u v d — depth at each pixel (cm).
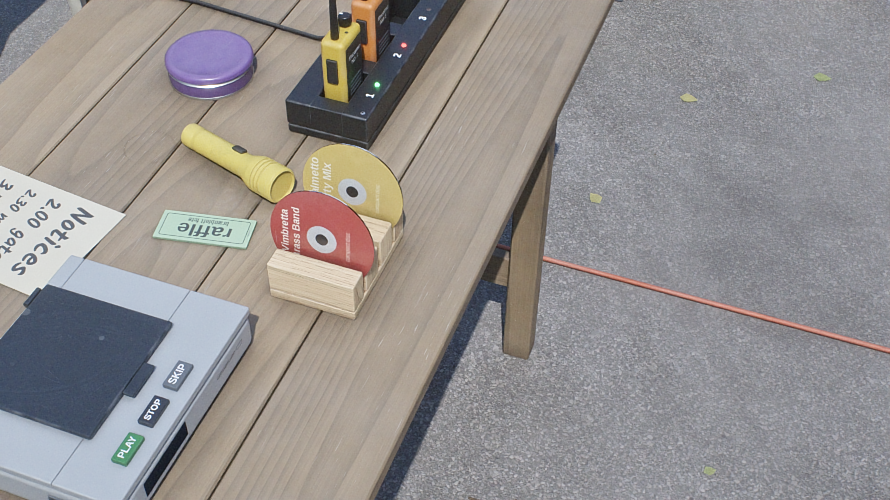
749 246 236.2
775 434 203.1
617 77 276.3
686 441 201.9
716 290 227.4
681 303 224.9
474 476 196.3
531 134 144.8
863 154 257.2
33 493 104.1
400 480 195.6
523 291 201.7
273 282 123.1
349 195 126.7
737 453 200.2
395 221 126.6
